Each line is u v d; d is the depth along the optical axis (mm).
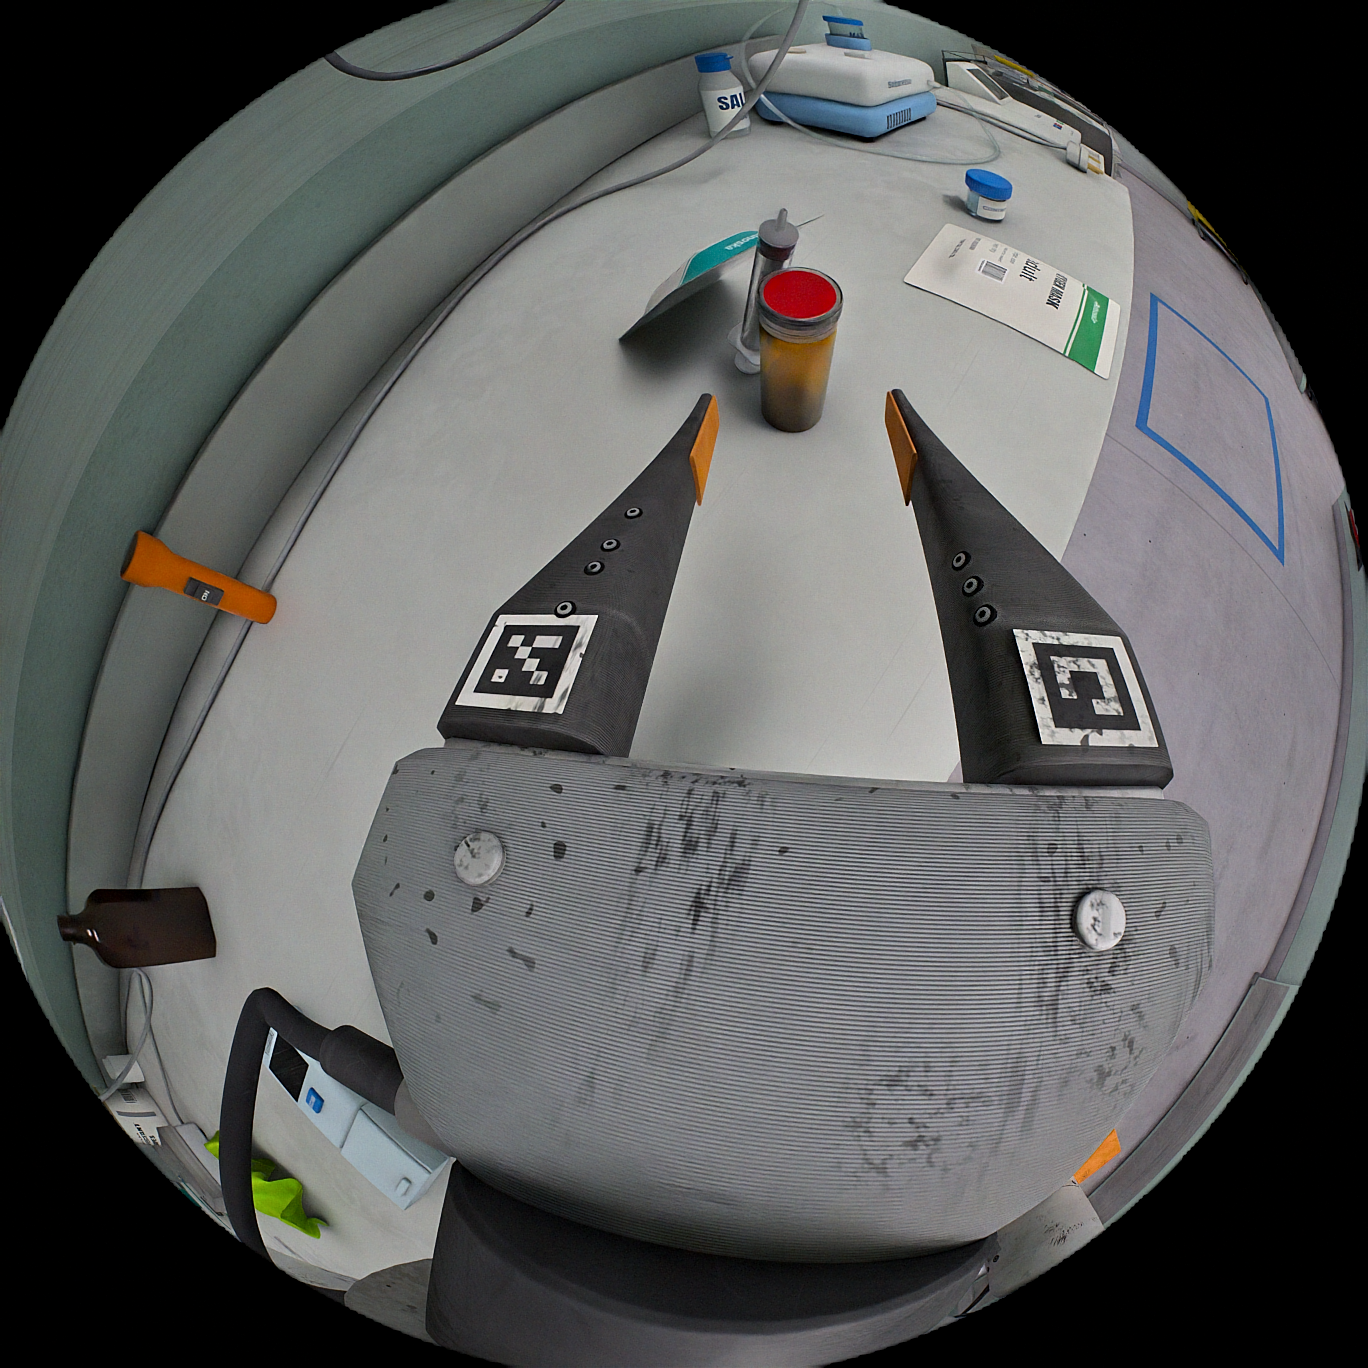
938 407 232
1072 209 238
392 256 296
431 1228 193
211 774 312
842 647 220
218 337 235
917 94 259
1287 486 770
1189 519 913
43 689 212
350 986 243
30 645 188
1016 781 52
